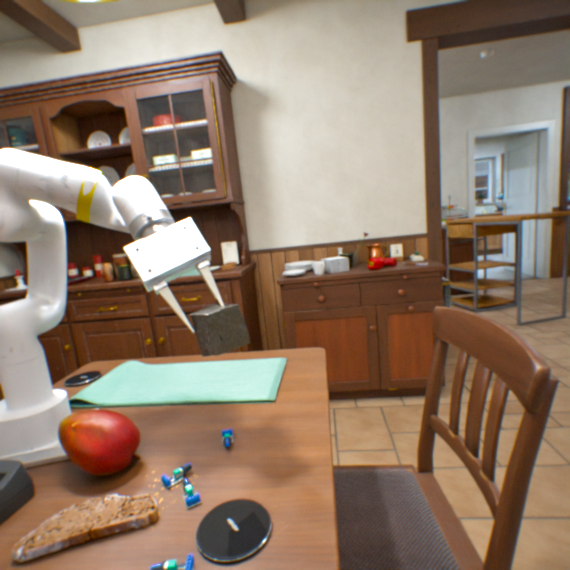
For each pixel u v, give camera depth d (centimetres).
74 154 230.0
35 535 48.5
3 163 61.3
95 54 241.7
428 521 79.1
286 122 237.7
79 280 237.6
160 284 61.6
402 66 224.3
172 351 223.5
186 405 84.7
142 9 226.7
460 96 475.2
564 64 401.9
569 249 497.8
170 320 218.8
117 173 253.4
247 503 51.7
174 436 72.2
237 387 89.6
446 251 454.5
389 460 169.7
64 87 212.5
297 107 235.2
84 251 267.5
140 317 222.8
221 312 58.0
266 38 229.0
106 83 209.5
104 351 227.8
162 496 55.9
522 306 390.0
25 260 262.3
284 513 50.1
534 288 460.6
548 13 209.8
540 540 122.2
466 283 413.0
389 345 215.3
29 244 76.4
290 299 215.3
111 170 251.9
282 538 46.1
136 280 216.6
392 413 209.0
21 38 243.7
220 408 81.6
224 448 66.4
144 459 65.7
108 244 264.5
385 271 204.8
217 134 209.4
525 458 56.8
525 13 211.0
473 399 75.7
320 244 250.4
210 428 73.7
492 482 68.4
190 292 214.7
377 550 73.0
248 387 88.7
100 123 247.8
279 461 61.2
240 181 244.6
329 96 231.9
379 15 220.1
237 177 236.0
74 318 225.2
